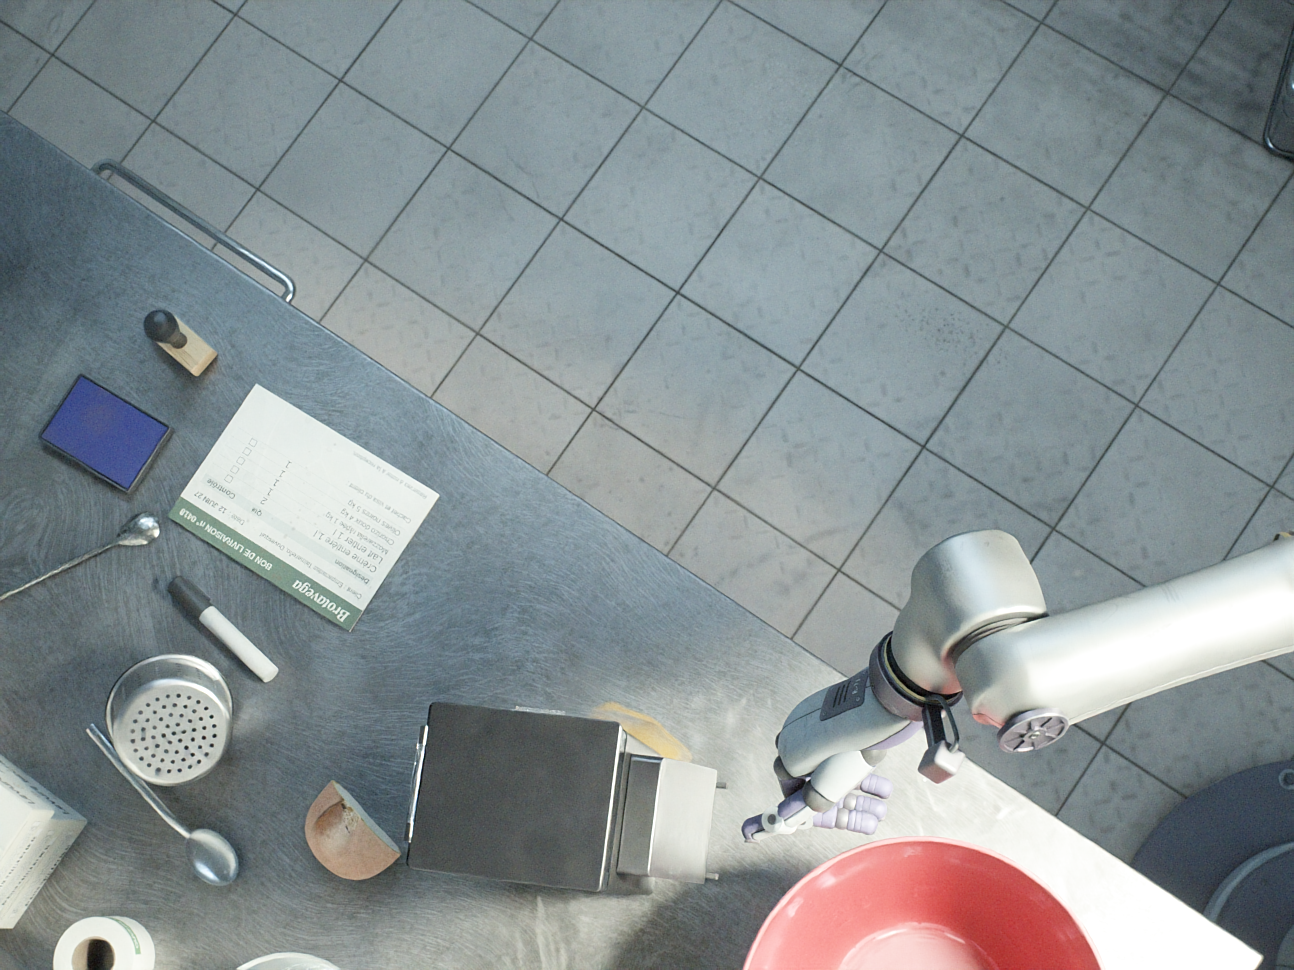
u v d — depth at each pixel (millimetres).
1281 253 2522
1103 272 2546
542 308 2632
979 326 2549
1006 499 2490
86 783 1618
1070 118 2604
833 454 2532
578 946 1535
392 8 2773
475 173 2693
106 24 2825
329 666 1616
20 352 1722
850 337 2567
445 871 1227
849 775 1213
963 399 2528
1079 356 2522
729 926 1524
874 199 2610
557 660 1593
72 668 1644
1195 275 2529
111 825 1607
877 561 2490
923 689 1166
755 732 1559
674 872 1340
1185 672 1072
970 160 2607
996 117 2617
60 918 1593
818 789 1225
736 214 2630
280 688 1617
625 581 1602
